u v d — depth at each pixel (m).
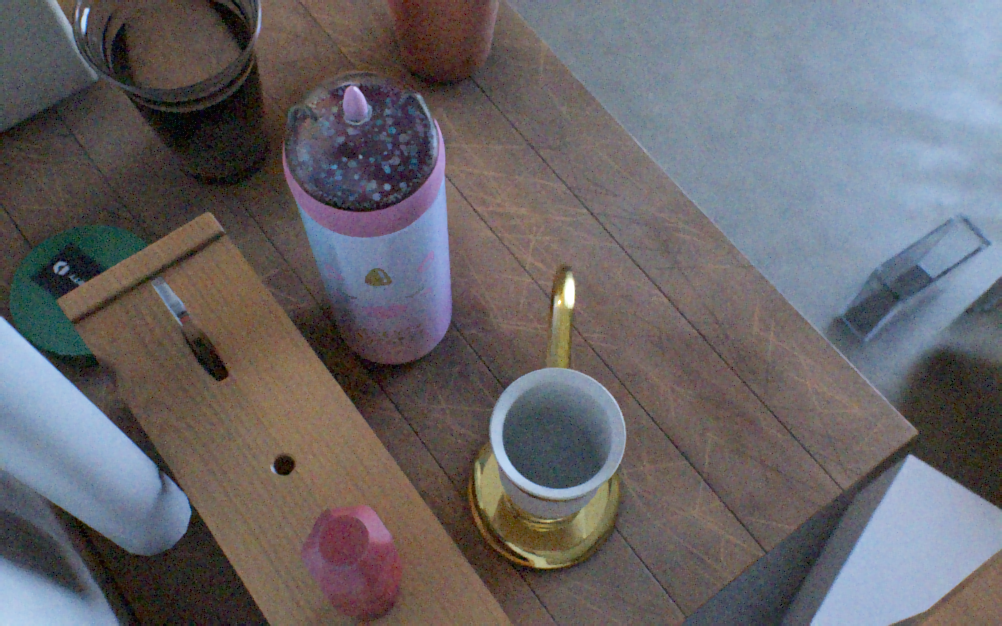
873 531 1.255
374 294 0.541
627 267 0.667
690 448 0.621
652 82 1.744
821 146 1.697
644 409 0.631
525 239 0.675
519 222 0.680
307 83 0.720
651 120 1.715
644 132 1.706
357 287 0.536
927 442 1.507
